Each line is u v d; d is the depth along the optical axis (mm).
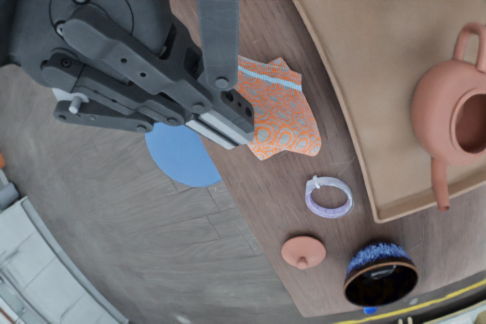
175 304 2009
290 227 315
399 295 252
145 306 2279
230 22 63
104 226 1756
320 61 219
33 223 2157
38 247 2072
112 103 89
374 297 276
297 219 307
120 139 1297
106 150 1369
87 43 57
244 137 129
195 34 239
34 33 56
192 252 1544
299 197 292
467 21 145
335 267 327
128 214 1572
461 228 242
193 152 658
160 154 690
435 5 152
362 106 222
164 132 655
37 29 55
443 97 141
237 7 58
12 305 1742
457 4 141
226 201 1270
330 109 237
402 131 219
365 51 198
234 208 1277
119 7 55
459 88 130
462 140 181
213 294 1725
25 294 1685
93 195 1618
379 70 202
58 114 101
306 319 1593
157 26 66
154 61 73
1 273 1507
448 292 1148
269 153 270
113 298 2526
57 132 1461
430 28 165
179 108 108
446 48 167
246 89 174
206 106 101
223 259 1489
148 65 72
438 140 156
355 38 196
